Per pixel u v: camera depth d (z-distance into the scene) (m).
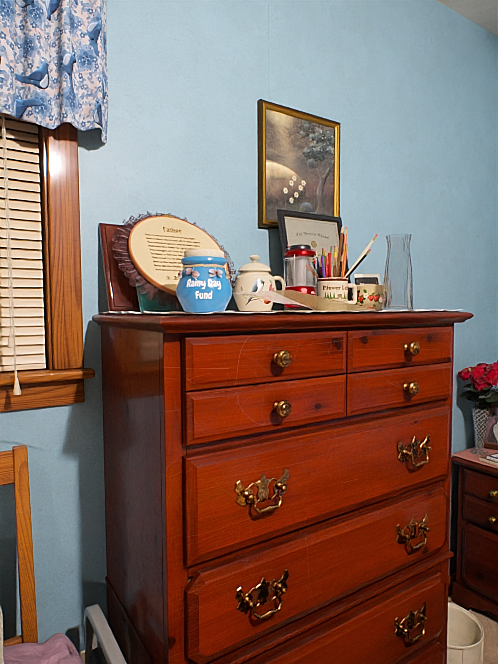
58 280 1.042
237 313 0.865
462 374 1.873
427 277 1.798
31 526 0.947
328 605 0.992
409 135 1.699
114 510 1.043
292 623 0.938
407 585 1.138
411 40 1.680
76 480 1.101
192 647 0.795
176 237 1.128
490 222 2.021
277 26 1.355
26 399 1.021
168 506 0.773
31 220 1.078
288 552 0.898
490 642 1.667
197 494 0.780
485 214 1.997
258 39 1.321
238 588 0.835
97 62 0.999
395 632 1.089
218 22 1.249
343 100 1.512
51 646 0.865
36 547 1.059
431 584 1.165
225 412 0.803
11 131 1.015
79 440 1.100
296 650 0.929
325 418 0.938
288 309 1.184
